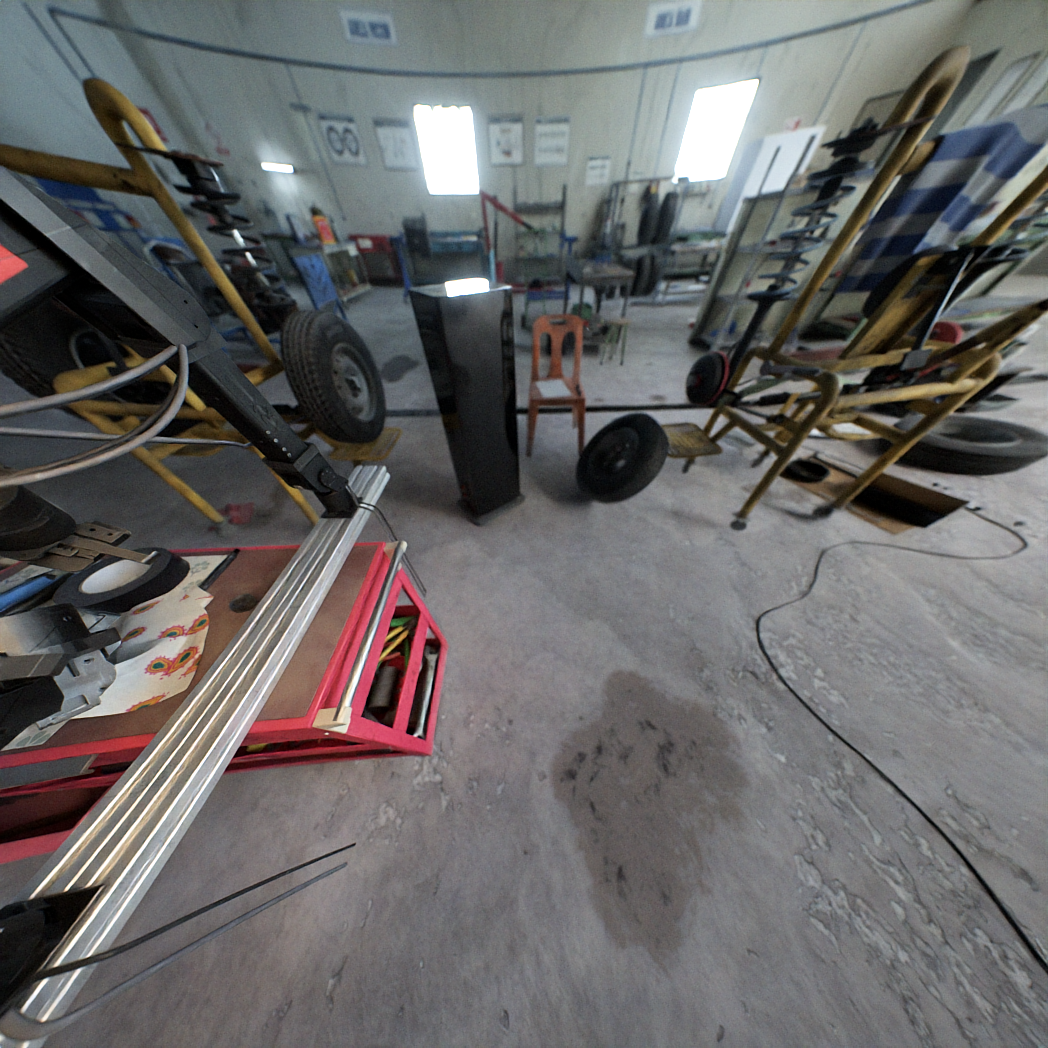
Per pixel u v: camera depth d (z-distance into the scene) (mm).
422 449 2374
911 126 986
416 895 819
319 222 5622
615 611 1360
